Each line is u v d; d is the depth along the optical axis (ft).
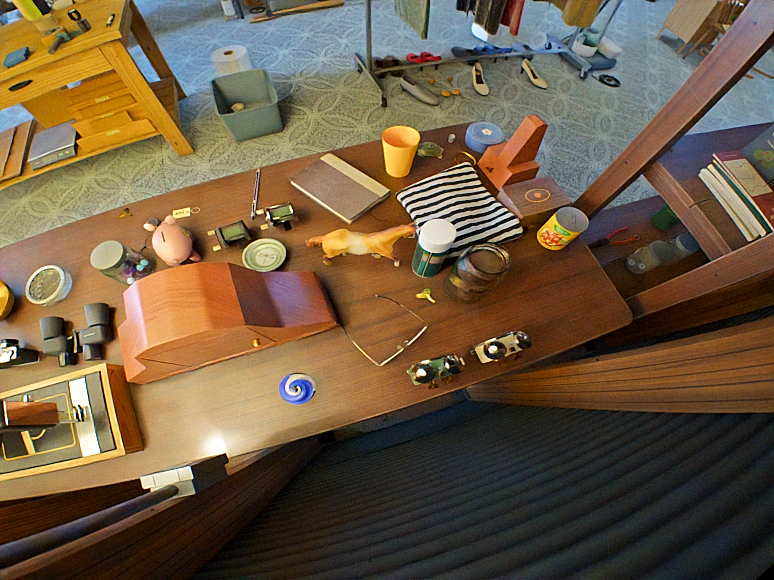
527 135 2.370
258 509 1.680
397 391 2.207
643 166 2.229
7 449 1.748
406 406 2.166
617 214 3.547
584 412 1.758
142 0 9.380
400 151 2.542
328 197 2.728
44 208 5.648
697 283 2.124
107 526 0.813
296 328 2.043
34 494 1.810
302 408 2.153
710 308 2.722
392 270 2.560
